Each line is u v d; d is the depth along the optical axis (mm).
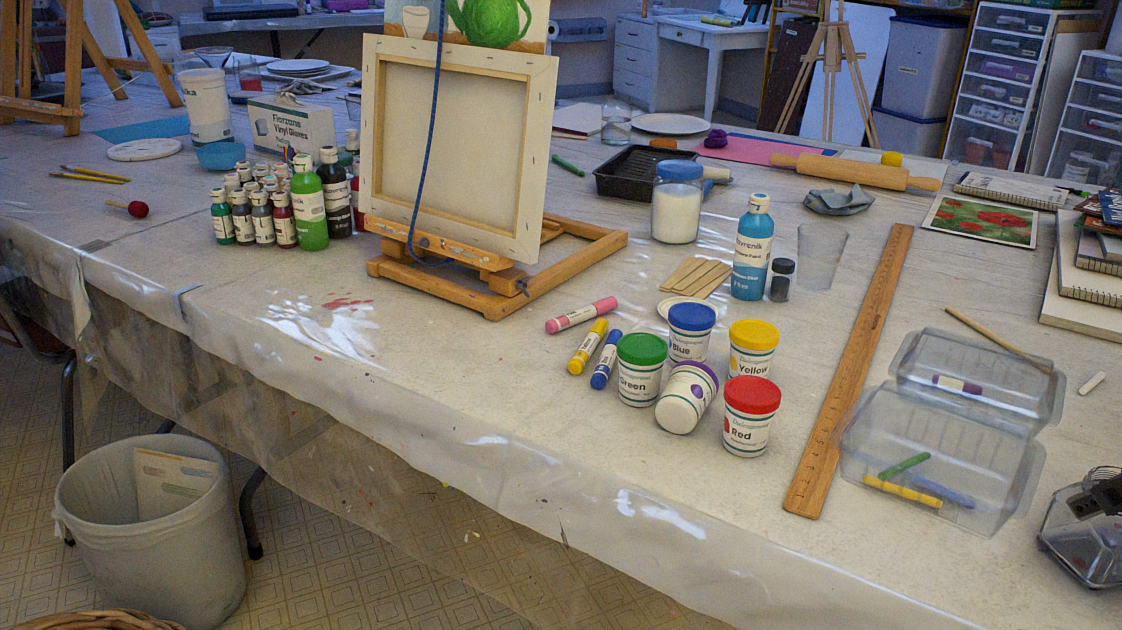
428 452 934
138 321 1745
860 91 3917
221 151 1787
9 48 2077
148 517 1532
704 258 1301
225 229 1327
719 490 779
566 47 5702
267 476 1874
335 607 1519
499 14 1012
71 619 1182
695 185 1674
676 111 5514
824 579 690
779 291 1156
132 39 4073
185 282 1201
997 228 1459
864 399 932
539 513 857
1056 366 1005
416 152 1154
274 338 1058
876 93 3918
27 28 1966
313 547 1664
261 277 1223
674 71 5365
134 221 1439
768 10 4682
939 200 1606
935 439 860
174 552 1337
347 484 1853
